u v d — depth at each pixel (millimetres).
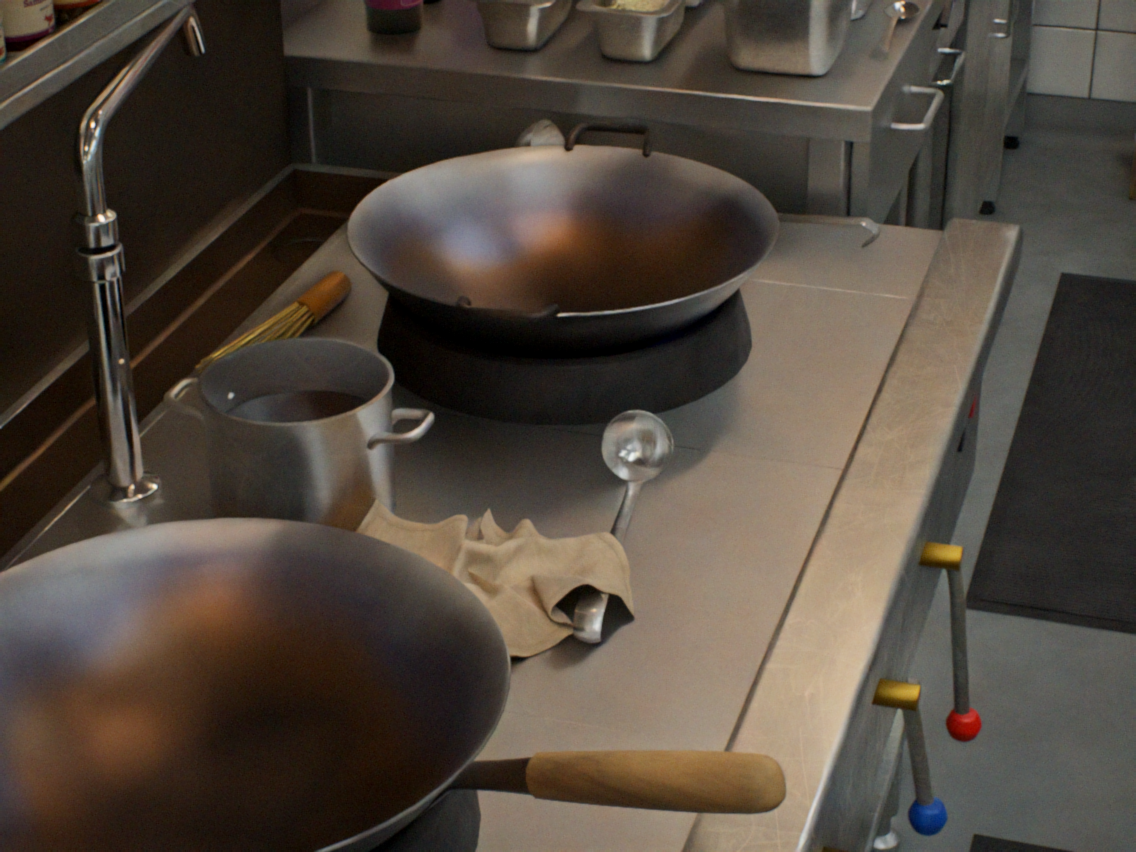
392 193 2191
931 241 2349
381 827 1308
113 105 1794
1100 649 3067
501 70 2478
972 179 3884
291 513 1765
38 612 1566
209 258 2372
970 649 3071
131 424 1859
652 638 1693
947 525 2293
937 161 3657
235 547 1618
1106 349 3874
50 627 1568
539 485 1902
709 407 2025
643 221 2242
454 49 2544
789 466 1926
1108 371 3802
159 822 1495
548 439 1974
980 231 2326
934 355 2072
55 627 1570
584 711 1611
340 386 1872
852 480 1867
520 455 1948
